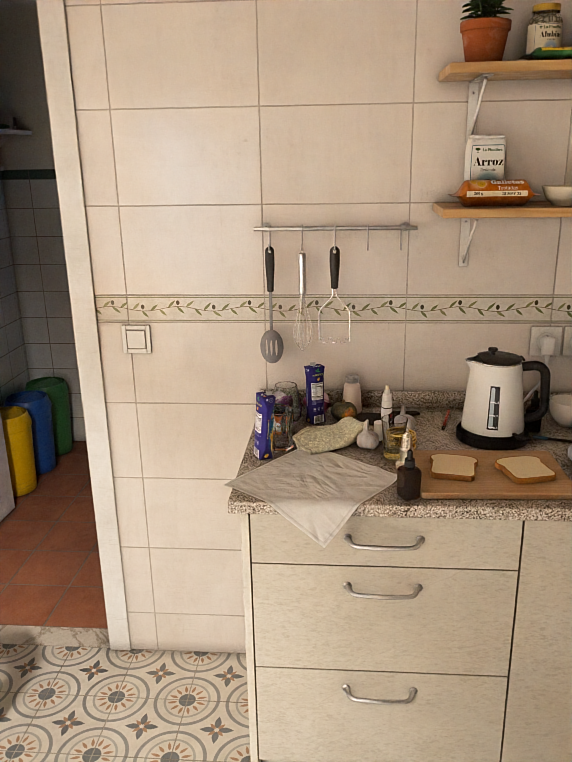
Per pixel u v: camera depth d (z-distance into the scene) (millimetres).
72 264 2006
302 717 1734
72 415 4144
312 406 1926
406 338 2008
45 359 4047
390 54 1783
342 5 1757
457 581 1582
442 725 1709
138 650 2414
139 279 2015
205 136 1879
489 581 1576
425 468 1625
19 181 3742
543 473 1560
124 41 1822
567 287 1929
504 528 1533
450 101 1807
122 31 1815
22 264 3884
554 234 1889
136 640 2409
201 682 2263
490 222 1892
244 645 2381
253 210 1930
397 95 1812
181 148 1894
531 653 1626
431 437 1841
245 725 2090
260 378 2080
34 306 3953
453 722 1704
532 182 1852
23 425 3441
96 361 2092
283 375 2071
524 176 1849
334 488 1568
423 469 1620
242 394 2100
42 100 3606
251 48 1804
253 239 1954
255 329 2034
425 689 1680
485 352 1792
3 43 3535
